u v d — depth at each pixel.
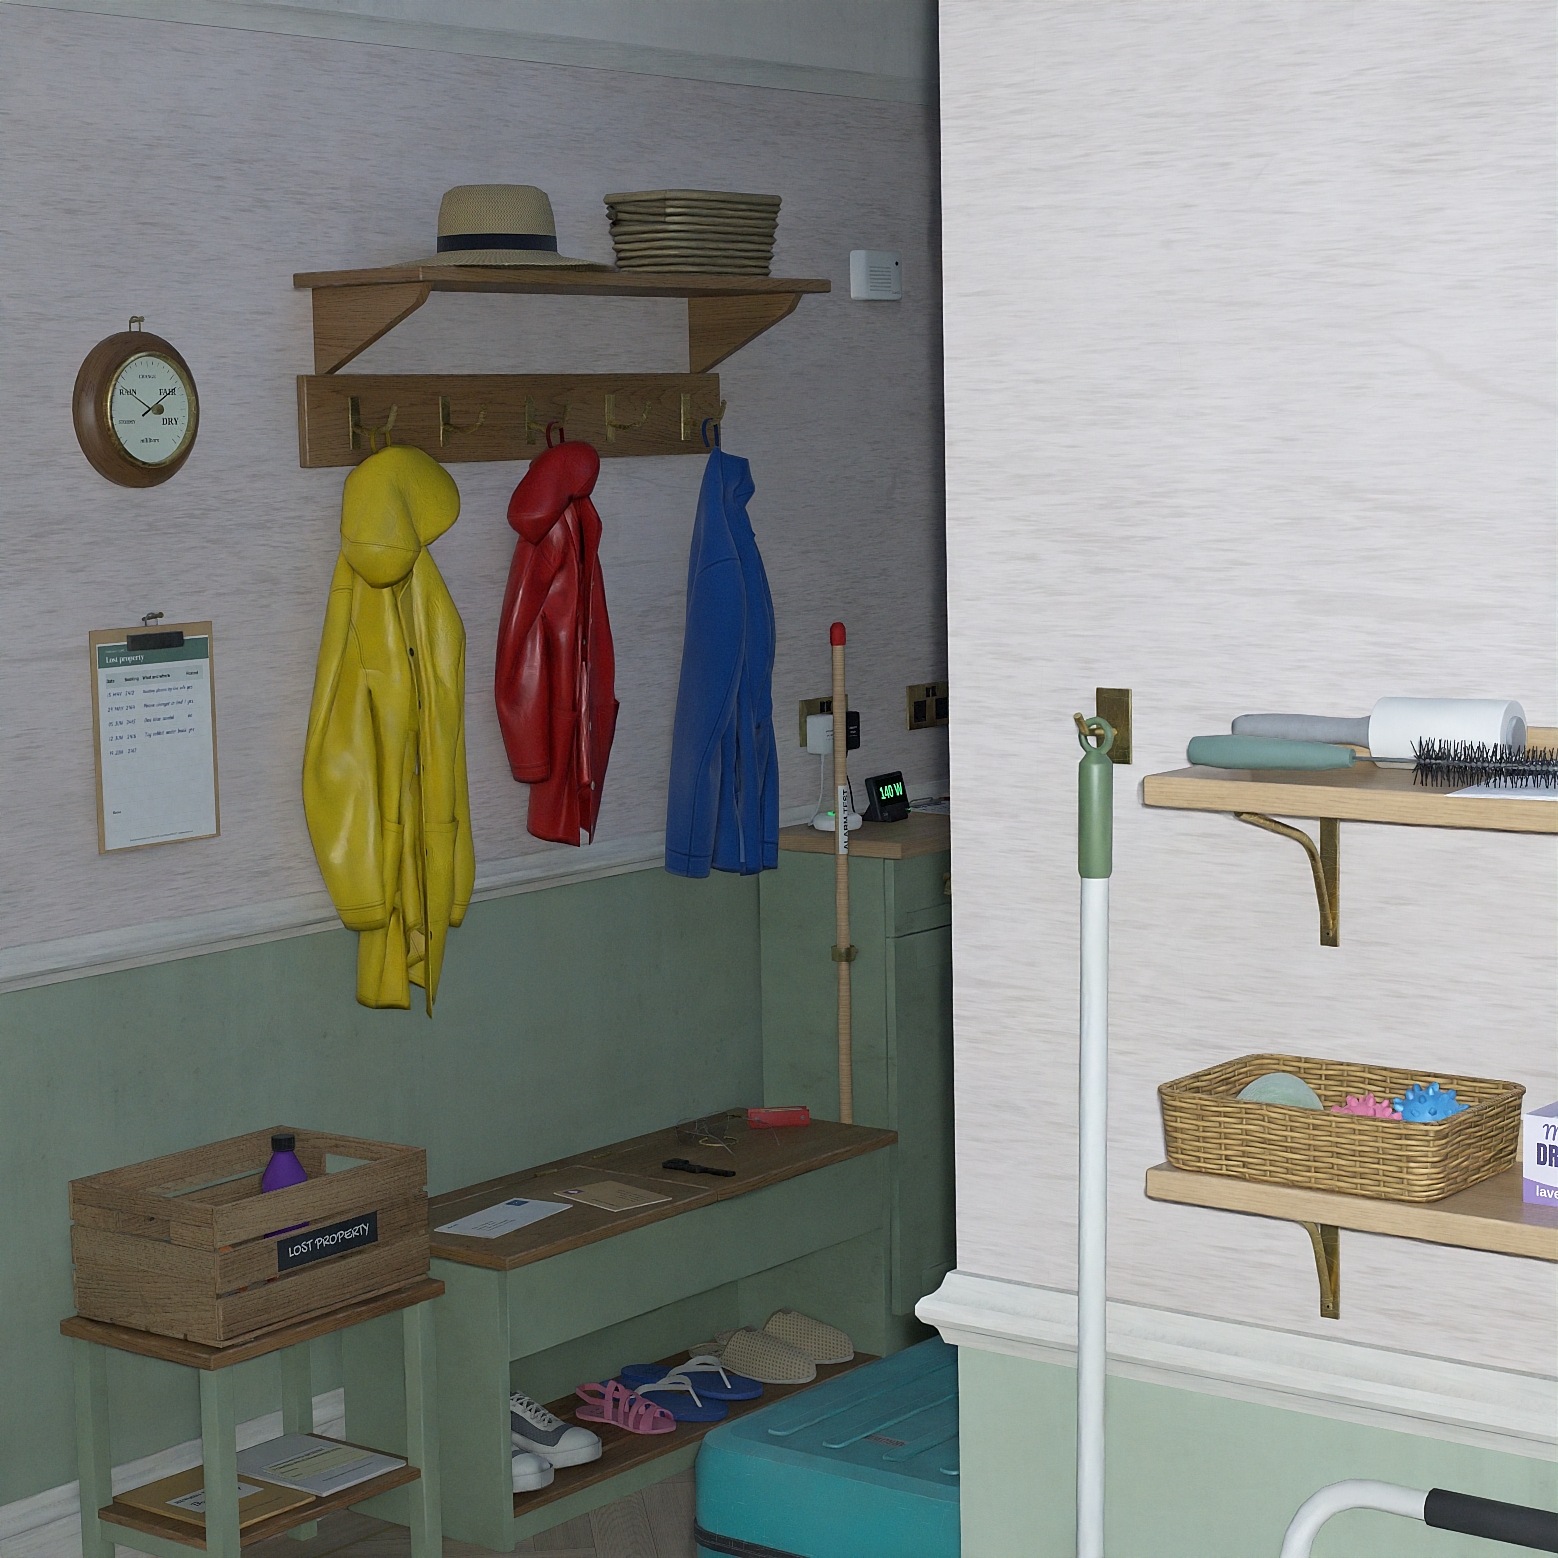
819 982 5.695
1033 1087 2.605
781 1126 5.568
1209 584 2.457
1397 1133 2.210
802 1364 5.411
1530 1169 2.213
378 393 4.932
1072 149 2.493
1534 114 2.257
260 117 4.739
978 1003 2.631
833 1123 5.586
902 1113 5.632
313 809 4.816
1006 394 2.553
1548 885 2.310
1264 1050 2.469
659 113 5.459
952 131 2.560
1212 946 2.488
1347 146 2.348
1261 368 2.411
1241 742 2.268
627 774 5.485
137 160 4.558
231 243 4.707
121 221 4.540
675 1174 5.233
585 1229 4.890
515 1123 5.304
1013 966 2.605
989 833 2.607
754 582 5.505
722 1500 3.025
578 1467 5.005
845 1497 2.935
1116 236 2.476
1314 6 2.353
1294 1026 2.451
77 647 4.518
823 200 5.837
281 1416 4.904
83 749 4.537
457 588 5.126
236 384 4.729
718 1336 5.671
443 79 5.040
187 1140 4.731
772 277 5.730
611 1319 4.967
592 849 5.409
